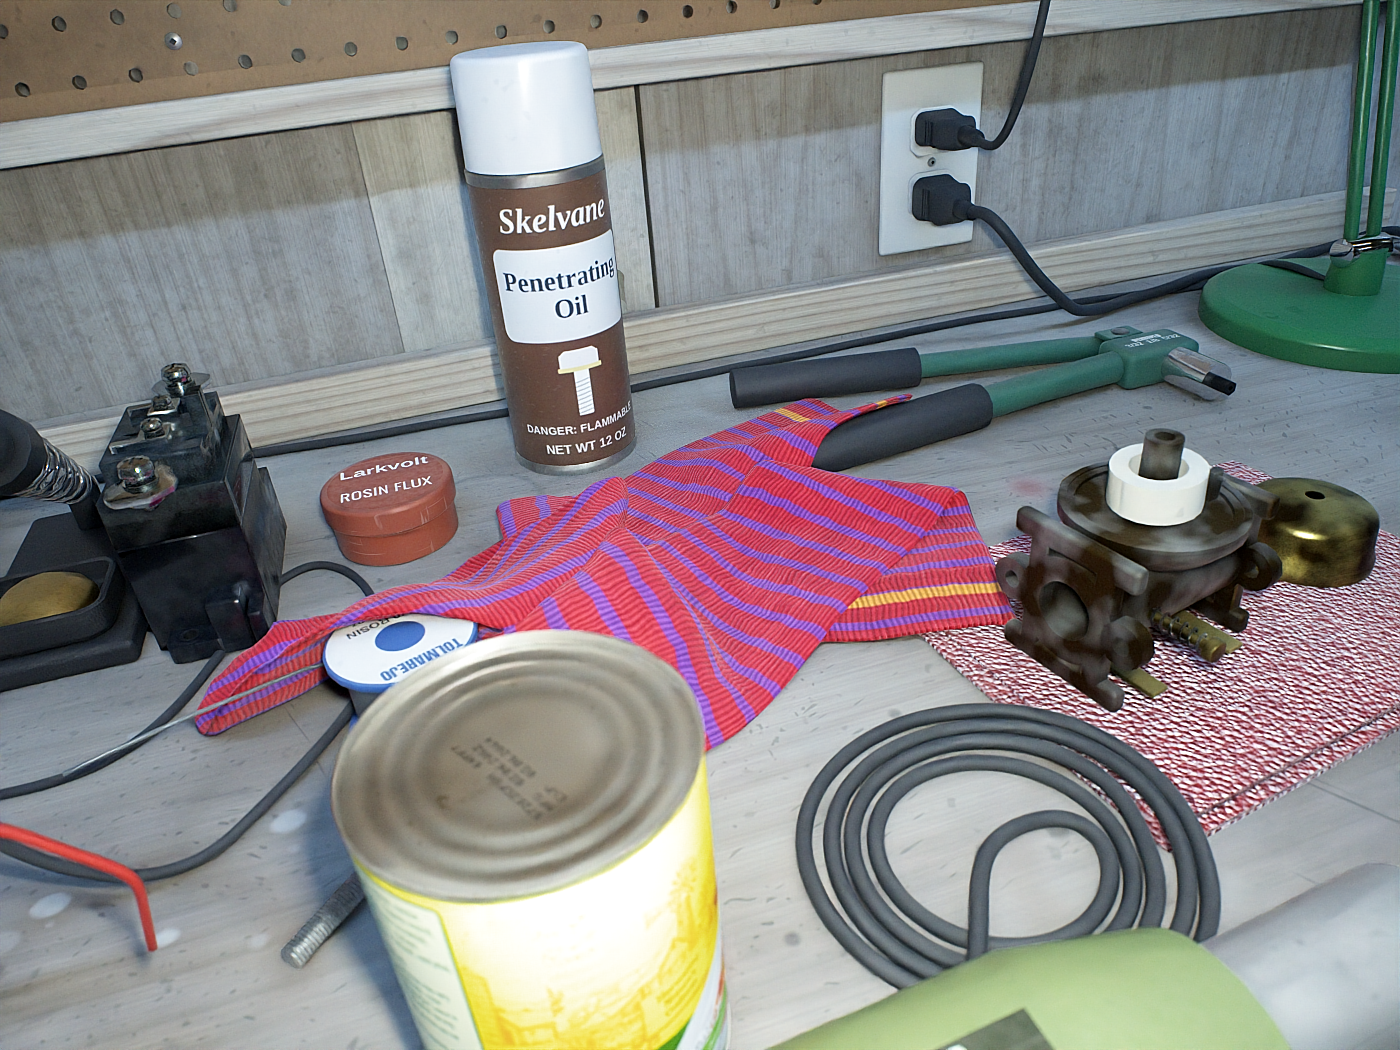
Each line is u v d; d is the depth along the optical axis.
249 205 0.534
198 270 0.542
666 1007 0.207
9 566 0.483
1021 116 0.647
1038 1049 0.171
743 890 0.291
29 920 0.299
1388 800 0.300
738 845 0.306
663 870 0.189
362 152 0.539
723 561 0.426
